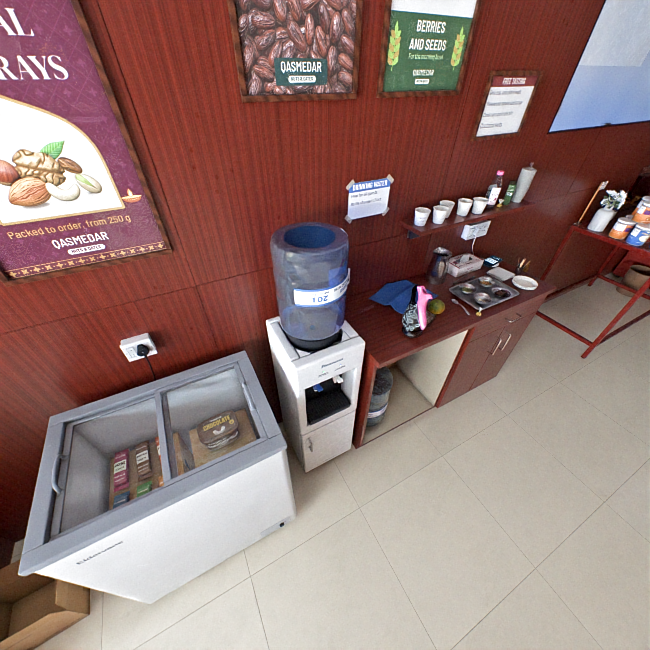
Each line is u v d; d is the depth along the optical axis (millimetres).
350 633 1244
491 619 1278
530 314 1748
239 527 1236
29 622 1262
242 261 1149
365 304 1512
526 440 1899
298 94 892
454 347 1633
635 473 1746
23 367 999
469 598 1329
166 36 705
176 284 1079
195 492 903
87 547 808
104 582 969
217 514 1065
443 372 1781
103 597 1326
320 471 1746
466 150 1348
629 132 1894
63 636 1234
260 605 1308
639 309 2952
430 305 1434
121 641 1224
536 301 1667
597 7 1225
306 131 978
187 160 871
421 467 1766
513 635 1242
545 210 1975
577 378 2284
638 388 2215
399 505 1611
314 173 1076
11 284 836
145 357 1136
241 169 954
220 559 1356
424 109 1131
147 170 841
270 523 1386
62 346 1019
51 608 1295
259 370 1574
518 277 1679
